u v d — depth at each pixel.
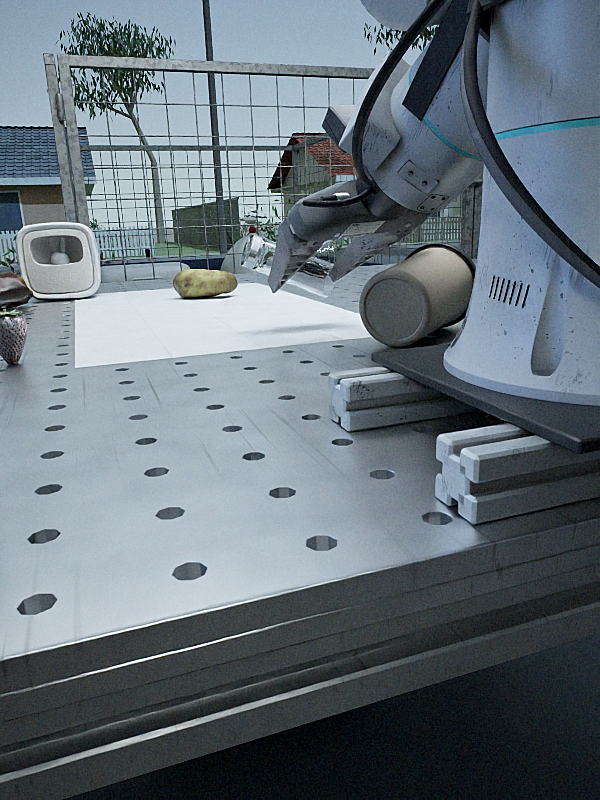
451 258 0.628
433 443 0.339
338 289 1.086
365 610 0.223
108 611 0.201
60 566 0.229
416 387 0.366
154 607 0.203
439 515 0.261
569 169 0.271
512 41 0.283
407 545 0.235
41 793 0.209
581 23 0.255
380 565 0.222
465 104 0.251
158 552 0.236
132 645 0.194
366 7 0.444
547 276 0.287
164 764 0.223
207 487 0.293
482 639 0.262
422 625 0.248
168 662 0.201
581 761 0.905
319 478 0.298
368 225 0.573
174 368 0.537
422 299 0.556
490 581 0.240
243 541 0.242
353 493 0.281
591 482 0.262
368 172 0.532
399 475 0.298
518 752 0.924
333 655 0.249
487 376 0.307
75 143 1.545
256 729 0.233
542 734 0.954
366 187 0.543
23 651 0.184
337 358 0.552
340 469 0.308
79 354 0.609
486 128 0.239
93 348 0.637
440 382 0.324
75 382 0.501
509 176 0.231
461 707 1.012
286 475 0.303
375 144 0.471
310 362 0.549
